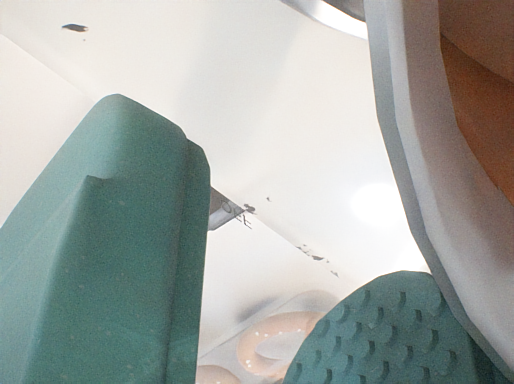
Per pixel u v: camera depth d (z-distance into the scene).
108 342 0.059
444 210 0.059
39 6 0.200
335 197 0.249
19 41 0.208
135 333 0.061
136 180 0.072
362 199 0.250
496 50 0.126
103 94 0.220
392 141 0.052
